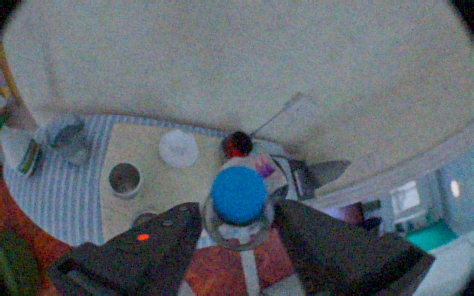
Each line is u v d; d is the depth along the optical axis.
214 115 0.484
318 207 0.736
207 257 1.067
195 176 0.396
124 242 0.051
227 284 1.028
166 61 0.269
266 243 1.438
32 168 0.129
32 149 0.124
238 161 0.424
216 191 0.064
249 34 0.245
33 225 0.348
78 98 0.259
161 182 0.337
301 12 0.195
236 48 0.274
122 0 0.118
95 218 0.215
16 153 0.079
